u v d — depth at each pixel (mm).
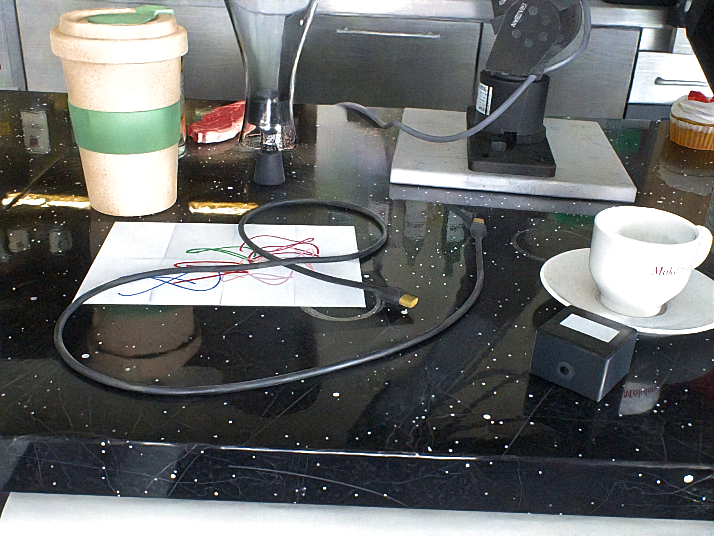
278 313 482
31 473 378
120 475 378
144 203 601
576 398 417
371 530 383
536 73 696
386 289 494
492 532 385
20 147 737
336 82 1950
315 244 573
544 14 675
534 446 380
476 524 387
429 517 389
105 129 565
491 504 384
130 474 378
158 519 382
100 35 535
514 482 378
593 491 380
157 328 460
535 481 377
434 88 1954
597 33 1892
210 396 404
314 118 869
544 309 502
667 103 1965
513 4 682
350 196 663
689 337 479
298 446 372
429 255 566
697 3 579
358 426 387
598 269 482
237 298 496
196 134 763
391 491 381
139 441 370
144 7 588
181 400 400
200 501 391
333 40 1905
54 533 378
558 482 377
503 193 686
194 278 517
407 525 385
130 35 538
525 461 372
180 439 372
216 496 383
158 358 433
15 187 647
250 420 388
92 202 610
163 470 377
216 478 378
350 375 426
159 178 599
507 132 782
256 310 485
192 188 663
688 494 380
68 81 564
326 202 641
